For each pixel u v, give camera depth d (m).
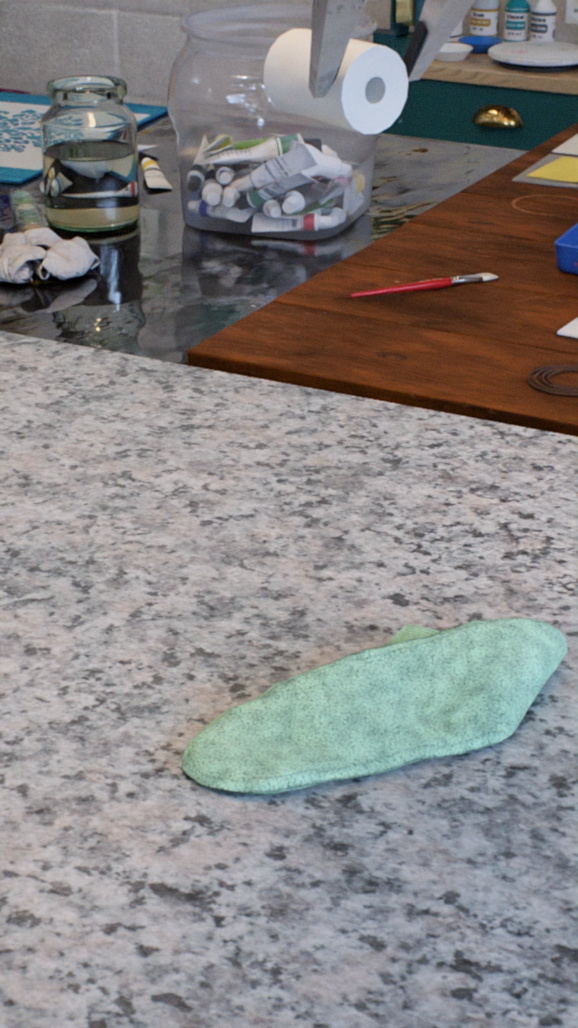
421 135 3.512
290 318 1.541
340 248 1.835
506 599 0.961
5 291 1.704
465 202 1.887
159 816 0.776
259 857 0.749
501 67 3.415
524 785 0.798
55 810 0.780
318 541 1.025
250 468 1.121
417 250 1.727
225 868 0.742
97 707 0.859
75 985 0.675
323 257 1.806
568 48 3.441
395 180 2.087
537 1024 0.656
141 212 1.959
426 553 1.011
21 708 0.858
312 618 0.941
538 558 1.006
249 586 0.974
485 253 1.718
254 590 0.970
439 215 1.840
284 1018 0.659
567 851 0.753
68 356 1.307
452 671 0.846
